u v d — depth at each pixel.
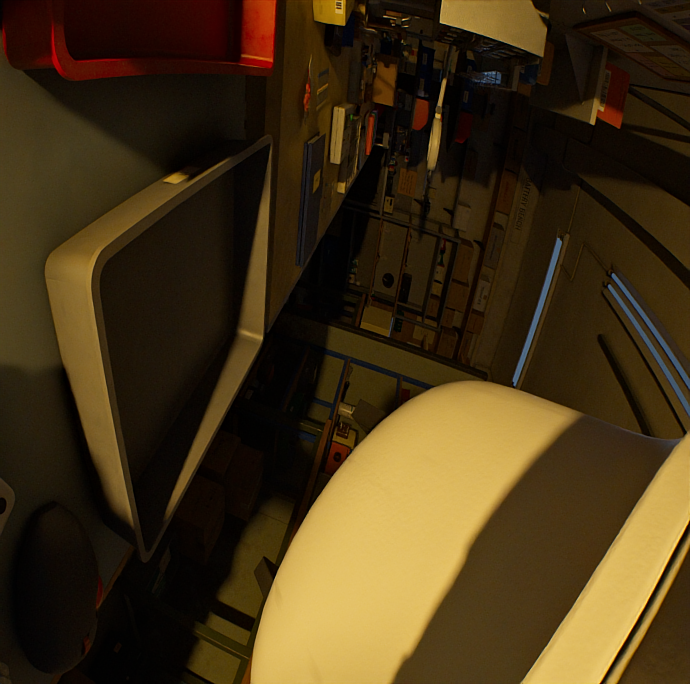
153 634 2.233
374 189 4.761
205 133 0.438
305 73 0.621
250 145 0.425
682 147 1.297
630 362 1.856
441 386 0.067
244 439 3.108
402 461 0.055
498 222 4.228
